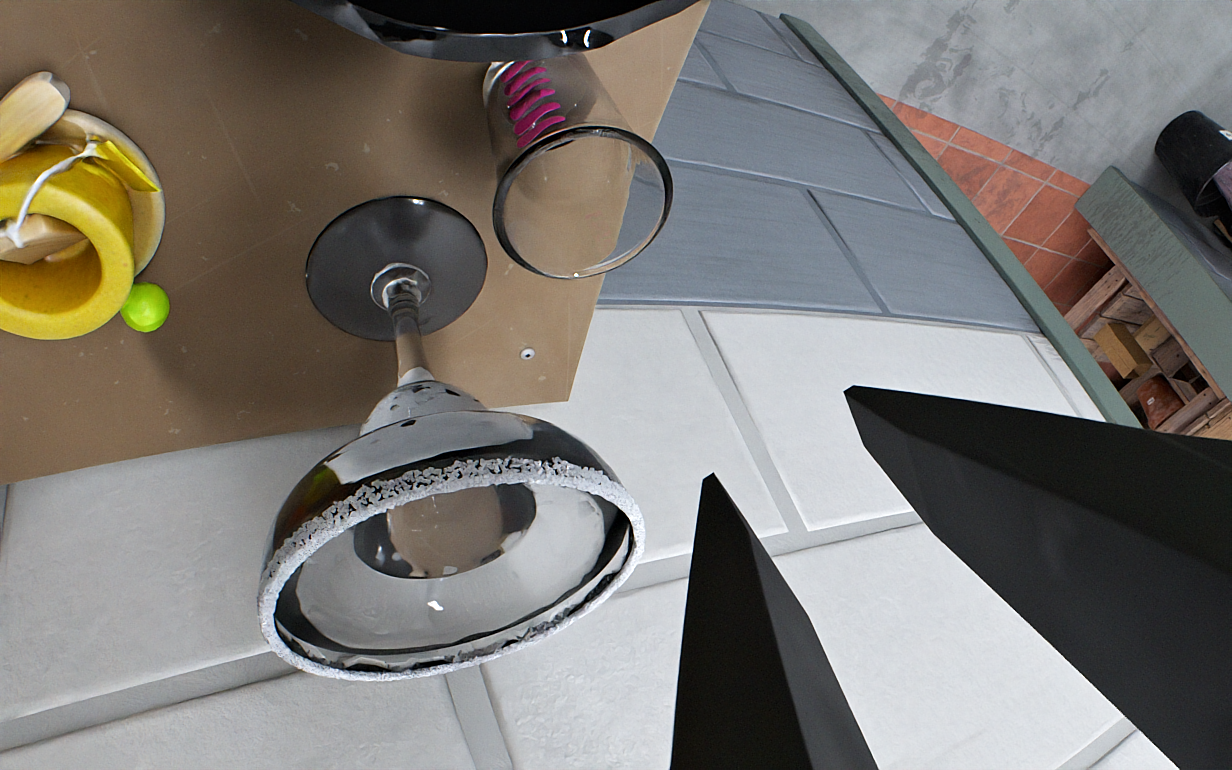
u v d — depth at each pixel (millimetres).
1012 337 679
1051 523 51
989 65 1196
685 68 634
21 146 75
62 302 104
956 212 775
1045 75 1277
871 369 511
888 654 382
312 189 155
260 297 173
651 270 433
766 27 854
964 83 1219
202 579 199
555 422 333
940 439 59
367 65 134
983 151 1441
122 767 155
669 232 465
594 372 363
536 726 259
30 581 151
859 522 423
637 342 393
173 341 161
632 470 347
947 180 820
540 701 265
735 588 55
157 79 97
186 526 202
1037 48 1194
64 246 99
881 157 768
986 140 1409
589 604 220
